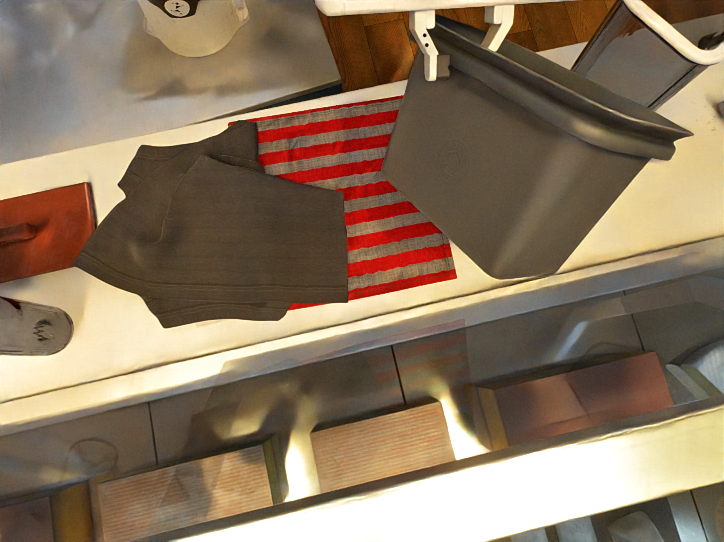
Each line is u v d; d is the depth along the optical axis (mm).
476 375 817
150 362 624
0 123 859
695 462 290
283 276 634
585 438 293
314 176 670
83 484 770
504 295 629
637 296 789
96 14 900
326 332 620
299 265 642
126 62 882
